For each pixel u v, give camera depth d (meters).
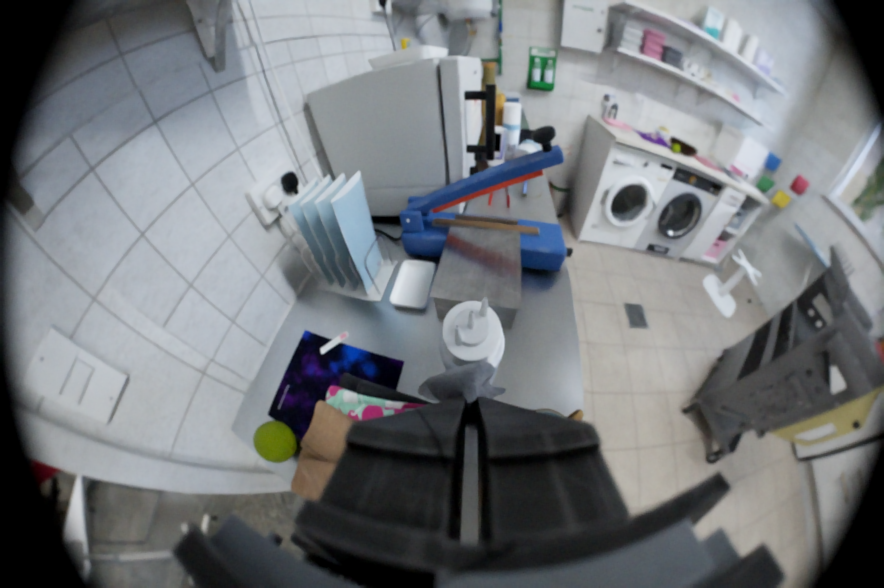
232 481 0.207
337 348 0.339
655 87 0.986
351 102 0.329
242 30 0.157
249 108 0.227
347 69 0.428
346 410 0.254
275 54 0.232
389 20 0.532
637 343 1.113
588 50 0.956
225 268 0.246
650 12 0.552
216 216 0.219
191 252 0.184
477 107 0.510
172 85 0.096
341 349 0.338
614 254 1.595
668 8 0.540
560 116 1.464
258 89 0.230
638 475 0.677
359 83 0.301
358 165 0.435
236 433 0.236
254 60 0.200
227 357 0.249
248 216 0.279
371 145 0.395
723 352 0.840
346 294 0.406
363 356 0.329
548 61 1.149
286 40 0.239
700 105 0.872
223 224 0.233
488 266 0.338
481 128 0.667
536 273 0.404
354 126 0.366
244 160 0.248
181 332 0.170
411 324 0.360
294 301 0.409
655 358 1.026
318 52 0.323
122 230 0.082
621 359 1.075
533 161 0.277
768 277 0.909
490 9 0.841
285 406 0.275
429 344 0.336
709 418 0.614
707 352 0.938
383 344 0.341
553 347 0.312
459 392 0.117
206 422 0.195
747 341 0.620
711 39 0.428
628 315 1.240
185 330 0.177
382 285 0.412
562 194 1.753
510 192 0.588
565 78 1.231
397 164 0.420
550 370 0.291
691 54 0.665
